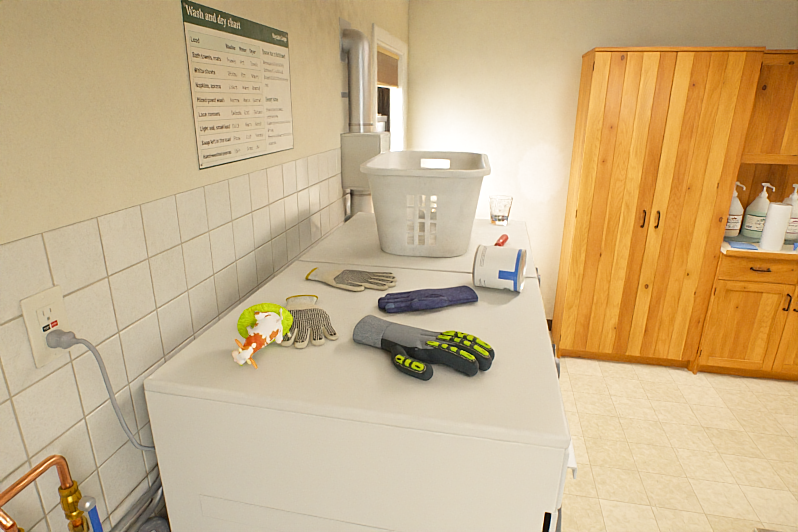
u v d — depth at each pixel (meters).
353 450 0.777
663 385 3.140
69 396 0.804
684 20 3.064
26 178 0.701
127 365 0.935
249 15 1.286
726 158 2.838
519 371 0.860
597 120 2.927
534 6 3.223
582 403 2.956
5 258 0.679
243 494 0.861
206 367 0.869
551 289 3.802
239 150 1.286
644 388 3.108
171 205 1.032
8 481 0.706
